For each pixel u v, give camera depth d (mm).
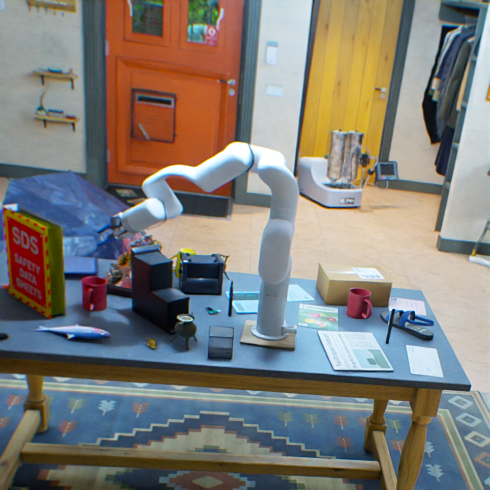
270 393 3678
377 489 3089
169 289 2423
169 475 2958
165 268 2387
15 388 3361
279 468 2935
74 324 2343
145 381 2348
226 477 3004
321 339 2509
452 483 3213
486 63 5650
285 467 2937
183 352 2285
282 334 2457
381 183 8168
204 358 2271
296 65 6214
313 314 2708
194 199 6613
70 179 4023
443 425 3655
